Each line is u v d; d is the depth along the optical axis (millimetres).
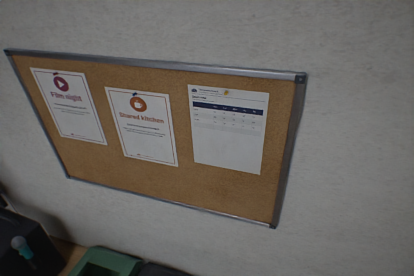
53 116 1002
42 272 1429
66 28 769
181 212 1132
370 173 731
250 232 1060
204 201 1014
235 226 1068
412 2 493
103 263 1439
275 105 687
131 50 743
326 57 594
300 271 1108
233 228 1080
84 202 1356
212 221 1098
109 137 972
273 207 913
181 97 766
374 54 561
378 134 660
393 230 823
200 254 1290
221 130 788
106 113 903
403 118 619
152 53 728
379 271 953
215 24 629
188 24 649
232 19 610
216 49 664
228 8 599
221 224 1091
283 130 723
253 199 921
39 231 1354
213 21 626
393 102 605
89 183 1195
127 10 678
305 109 682
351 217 846
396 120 626
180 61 715
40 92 947
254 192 899
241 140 787
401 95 591
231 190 930
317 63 608
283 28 588
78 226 1552
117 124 916
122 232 1417
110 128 941
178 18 649
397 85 582
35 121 1083
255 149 790
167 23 665
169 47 701
